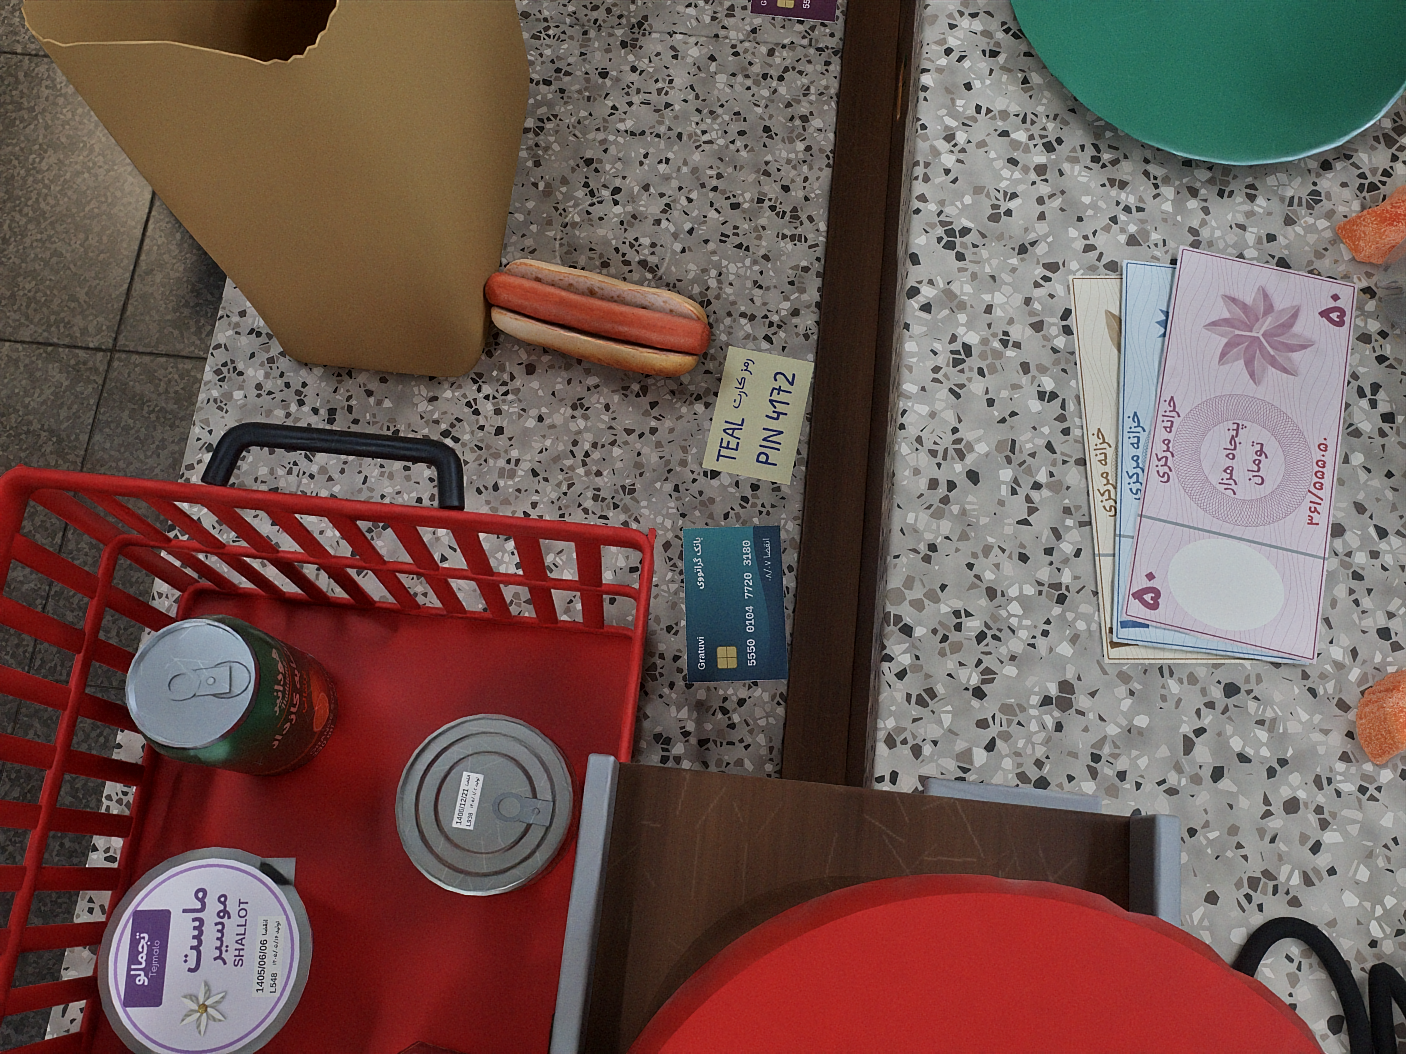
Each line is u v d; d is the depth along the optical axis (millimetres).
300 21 660
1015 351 464
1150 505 444
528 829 566
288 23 645
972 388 460
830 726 623
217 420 669
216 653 516
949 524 445
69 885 547
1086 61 495
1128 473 448
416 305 582
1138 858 268
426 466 662
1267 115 490
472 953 587
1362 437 455
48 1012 1235
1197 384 457
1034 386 460
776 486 659
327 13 691
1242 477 447
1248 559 439
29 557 502
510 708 620
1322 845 413
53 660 1336
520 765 574
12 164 1511
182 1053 517
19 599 1355
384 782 610
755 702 626
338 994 582
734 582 643
